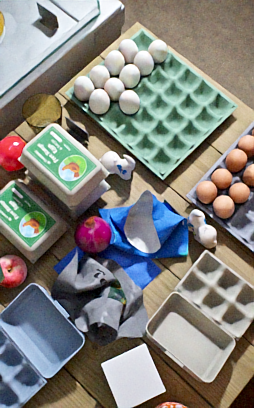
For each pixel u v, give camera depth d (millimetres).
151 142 1023
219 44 2101
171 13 2151
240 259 962
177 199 1002
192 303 898
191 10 2159
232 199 959
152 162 1011
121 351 897
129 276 944
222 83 2034
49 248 960
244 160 973
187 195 977
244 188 947
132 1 2168
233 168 984
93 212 988
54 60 1088
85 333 906
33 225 902
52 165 867
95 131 1051
